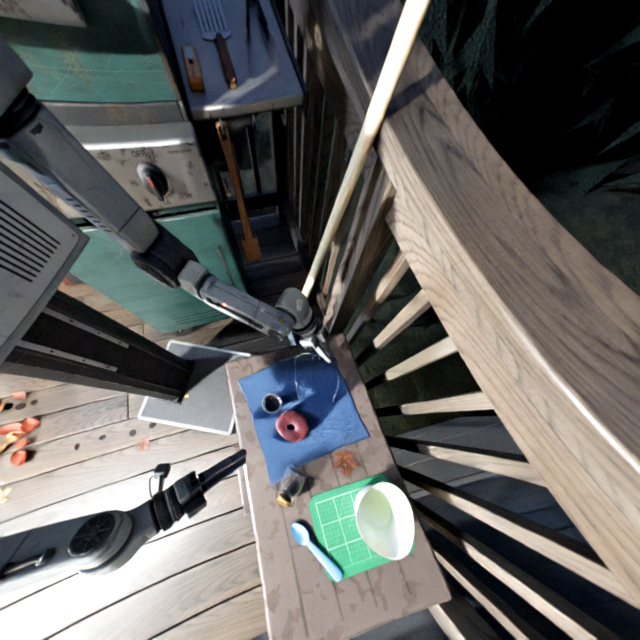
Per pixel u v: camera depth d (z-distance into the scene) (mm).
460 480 1544
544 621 703
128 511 355
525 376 248
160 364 748
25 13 348
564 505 296
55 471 1041
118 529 312
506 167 320
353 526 519
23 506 1002
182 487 385
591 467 225
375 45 413
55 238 283
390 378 684
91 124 471
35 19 353
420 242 390
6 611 906
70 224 296
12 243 252
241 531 962
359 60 402
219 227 690
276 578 491
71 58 412
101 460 1053
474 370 351
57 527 293
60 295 447
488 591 574
